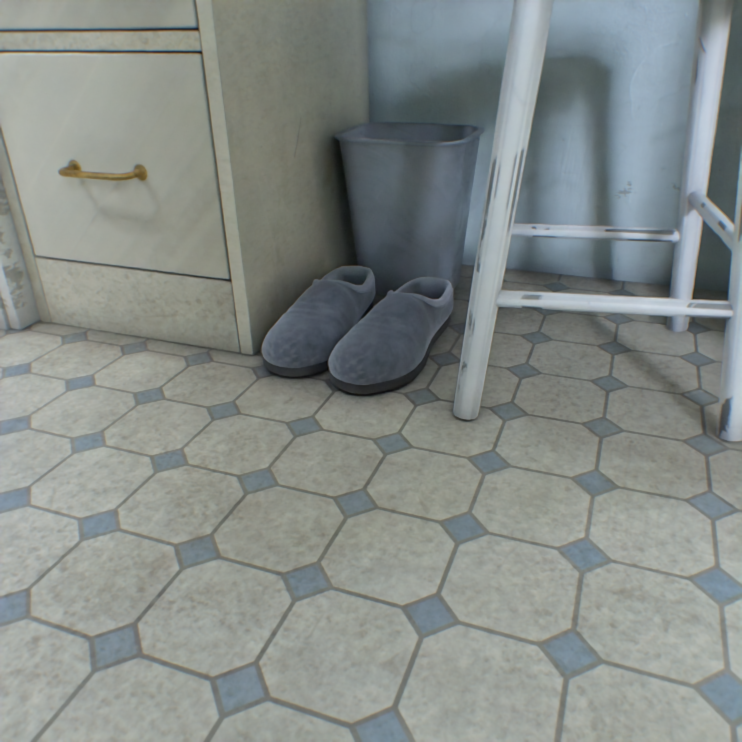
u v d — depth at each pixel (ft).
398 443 2.292
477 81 3.442
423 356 2.754
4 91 2.722
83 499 2.049
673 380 2.653
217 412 2.487
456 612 1.643
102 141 2.667
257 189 2.717
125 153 2.655
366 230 3.315
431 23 3.395
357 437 2.328
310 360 2.680
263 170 2.739
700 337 2.996
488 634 1.584
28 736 1.375
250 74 2.547
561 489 2.060
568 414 2.441
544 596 1.684
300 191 3.070
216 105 2.429
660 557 1.798
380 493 2.055
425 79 3.526
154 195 2.697
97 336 3.095
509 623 1.612
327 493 2.058
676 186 3.342
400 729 1.377
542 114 3.406
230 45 2.400
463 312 3.282
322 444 2.293
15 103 2.730
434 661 1.520
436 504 2.005
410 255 3.303
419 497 2.035
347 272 3.344
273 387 2.648
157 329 3.017
